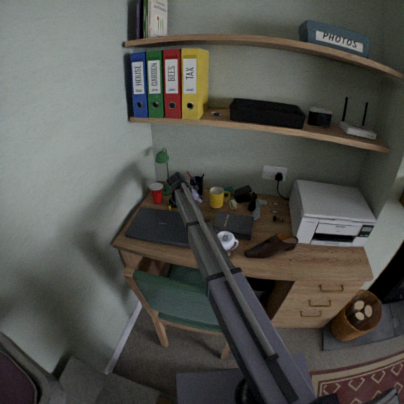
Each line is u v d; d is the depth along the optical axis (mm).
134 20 871
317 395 692
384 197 832
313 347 1042
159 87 905
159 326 967
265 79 1032
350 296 881
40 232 565
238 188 1398
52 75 522
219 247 607
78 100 677
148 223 1096
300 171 1239
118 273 1096
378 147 789
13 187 451
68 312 666
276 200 1316
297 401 214
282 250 968
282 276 839
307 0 741
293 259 915
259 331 352
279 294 1108
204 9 899
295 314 1044
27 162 498
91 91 736
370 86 872
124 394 383
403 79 614
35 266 529
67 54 554
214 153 1315
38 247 552
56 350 535
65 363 559
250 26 903
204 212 1222
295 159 1211
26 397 134
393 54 646
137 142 1186
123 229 1085
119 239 1021
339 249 936
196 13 918
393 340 835
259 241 1026
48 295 571
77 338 688
